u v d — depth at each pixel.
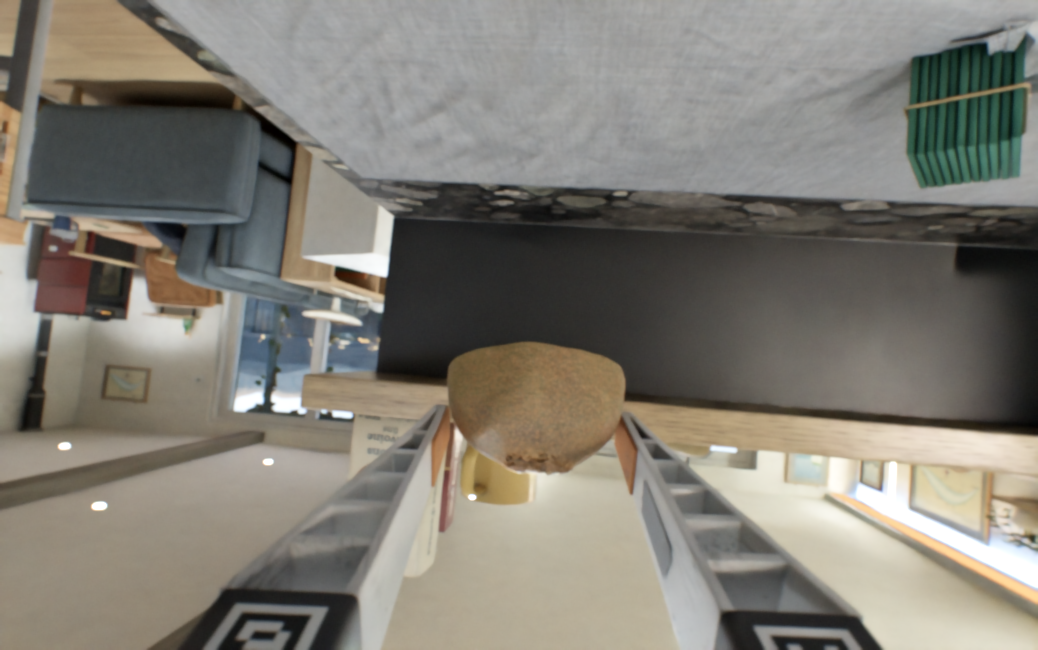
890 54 0.287
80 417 5.766
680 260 0.690
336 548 0.106
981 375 0.642
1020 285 0.645
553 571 2.749
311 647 0.080
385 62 0.335
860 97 0.333
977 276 0.650
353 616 0.089
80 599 2.108
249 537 2.892
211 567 2.486
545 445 0.162
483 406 0.163
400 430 0.624
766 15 0.264
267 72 0.358
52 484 3.303
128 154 2.164
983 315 0.647
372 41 0.312
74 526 2.857
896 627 2.413
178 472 4.103
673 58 0.306
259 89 0.384
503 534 3.258
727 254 0.684
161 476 3.955
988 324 0.645
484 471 0.575
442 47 0.313
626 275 0.696
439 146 0.466
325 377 0.569
